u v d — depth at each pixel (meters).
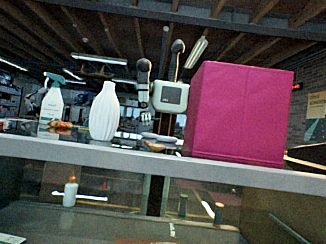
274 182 0.405
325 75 3.106
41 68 8.266
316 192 0.406
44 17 3.484
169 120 1.525
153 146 0.477
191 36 3.796
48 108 0.896
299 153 0.805
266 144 0.546
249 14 2.872
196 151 0.553
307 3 2.549
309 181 0.407
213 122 0.552
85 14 3.499
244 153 0.549
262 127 0.551
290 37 2.982
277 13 2.787
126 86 9.837
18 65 6.871
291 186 0.405
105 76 5.660
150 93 1.351
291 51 3.585
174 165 0.401
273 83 0.554
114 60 5.108
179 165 0.401
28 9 3.622
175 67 1.393
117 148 0.442
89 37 4.166
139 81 1.084
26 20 3.867
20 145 0.394
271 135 0.548
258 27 2.815
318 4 2.374
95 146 0.427
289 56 3.705
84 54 5.141
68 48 5.440
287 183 0.406
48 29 4.361
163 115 1.523
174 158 0.407
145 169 0.399
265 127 0.551
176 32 3.716
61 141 0.433
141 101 1.102
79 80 9.181
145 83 1.086
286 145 3.740
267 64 4.318
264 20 2.878
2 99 7.086
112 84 0.567
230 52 4.295
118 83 9.666
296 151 0.822
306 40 2.999
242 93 0.554
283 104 0.552
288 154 0.866
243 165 0.434
